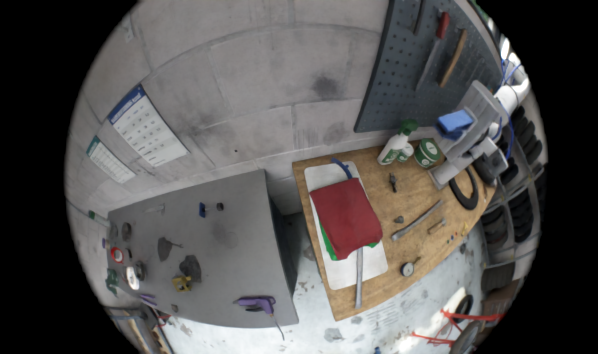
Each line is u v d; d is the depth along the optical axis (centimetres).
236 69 24.5
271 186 77.5
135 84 13.1
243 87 29.0
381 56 25.9
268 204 53.2
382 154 58.3
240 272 40.8
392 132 60.8
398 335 69.7
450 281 90.3
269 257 44.1
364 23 19.4
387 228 48.8
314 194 51.3
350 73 32.0
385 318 84.7
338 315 34.1
